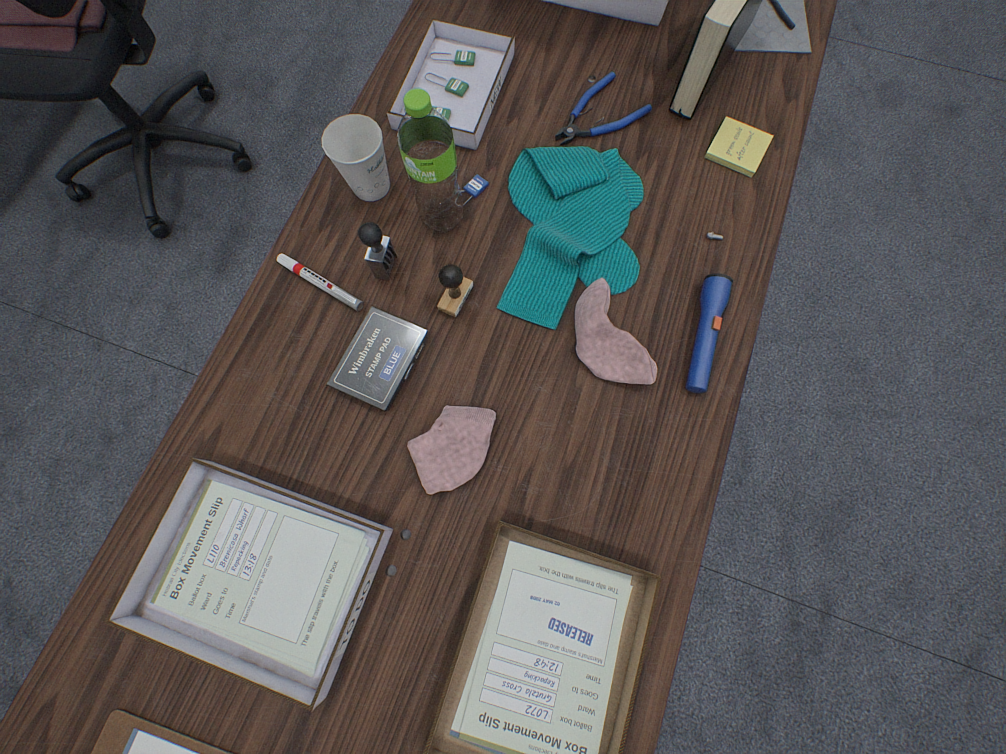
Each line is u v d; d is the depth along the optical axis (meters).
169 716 0.519
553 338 0.636
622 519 0.571
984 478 1.320
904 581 1.249
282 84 1.731
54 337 1.465
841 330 1.445
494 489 0.582
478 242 0.677
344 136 0.650
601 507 0.575
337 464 0.592
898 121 1.658
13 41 1.172
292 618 0.537
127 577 0.558
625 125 0.723
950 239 1.528
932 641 1.210
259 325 0.645
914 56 1.737
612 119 0.734
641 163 0.711
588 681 0.519
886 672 1.192
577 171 0.679
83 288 1.511
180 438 0.603
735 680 1.190
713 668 1.198
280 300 0.655
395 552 0.563
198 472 0.571
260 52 1.774
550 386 0.617
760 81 0.752
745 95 0.744
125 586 0.518
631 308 0.646
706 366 0.596
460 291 0.633
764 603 1.238
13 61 1.155
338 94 1.716
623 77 0.757
